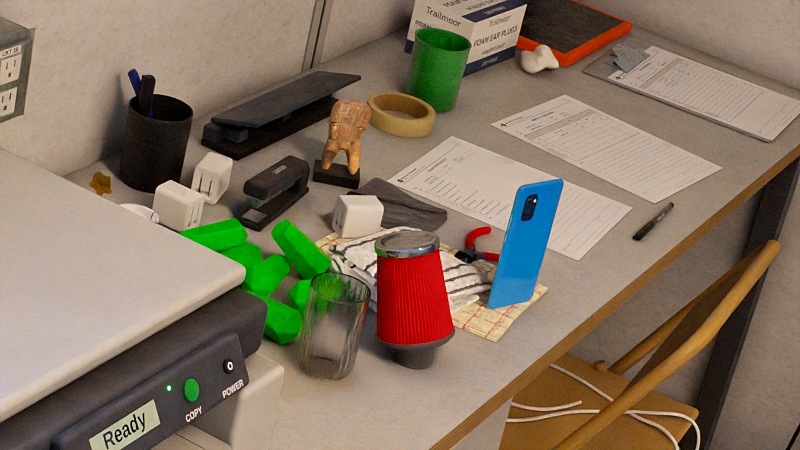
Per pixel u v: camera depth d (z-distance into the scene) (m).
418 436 2.053
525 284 2.343
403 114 2.807
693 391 3.529
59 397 1.637
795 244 3.351
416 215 2.517
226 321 1.809
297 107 2.602
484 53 3.012
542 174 2.722
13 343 1.646
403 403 2.105
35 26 2.231
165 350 1.740
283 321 2.140
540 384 2.949
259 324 1.855
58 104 2.335
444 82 2.819
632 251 2.567
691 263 3.457
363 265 2.297
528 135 2.836
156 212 2.341
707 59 3.300
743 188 2.837
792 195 3.301
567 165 2.772
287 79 2.828
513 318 2.322
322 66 2.901
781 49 3.262
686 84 3.158
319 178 2.543
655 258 2.563
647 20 3.365
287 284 2.284
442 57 2.799
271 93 2.661
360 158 2.641
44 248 1.801
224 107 2.693
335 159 2.620
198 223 2.354
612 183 2.748
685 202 2.747
